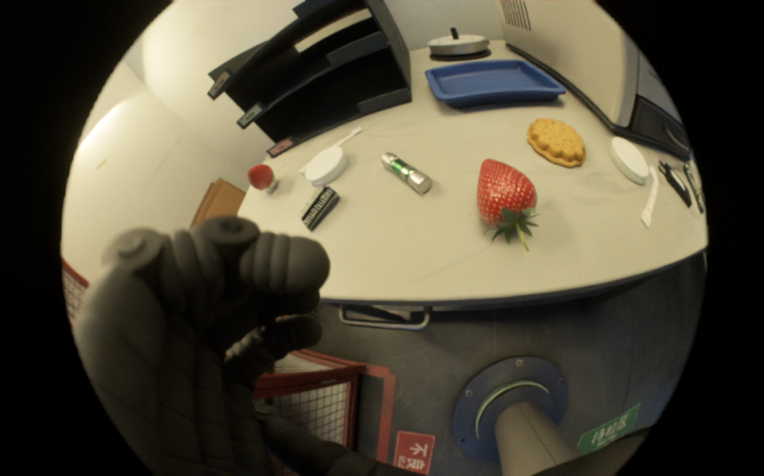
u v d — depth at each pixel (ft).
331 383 1.895
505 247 0.353
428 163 0.517
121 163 0.682
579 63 0.237
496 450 1.181
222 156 2.376
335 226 0.553
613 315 1.413
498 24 0.731
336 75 1.353
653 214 0.166
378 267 0.447
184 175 1.781
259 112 0.718
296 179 0.769
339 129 0.819
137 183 1.037
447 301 0.373
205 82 1.138
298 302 0.205
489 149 0.459
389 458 1.857
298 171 0.794
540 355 1.807
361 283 0.448
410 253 0.431
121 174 0.730
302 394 2.471
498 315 2.275
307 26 0.509
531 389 1.388
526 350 1.925
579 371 1.414
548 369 1.580
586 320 1.650
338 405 2.223
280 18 0.762
